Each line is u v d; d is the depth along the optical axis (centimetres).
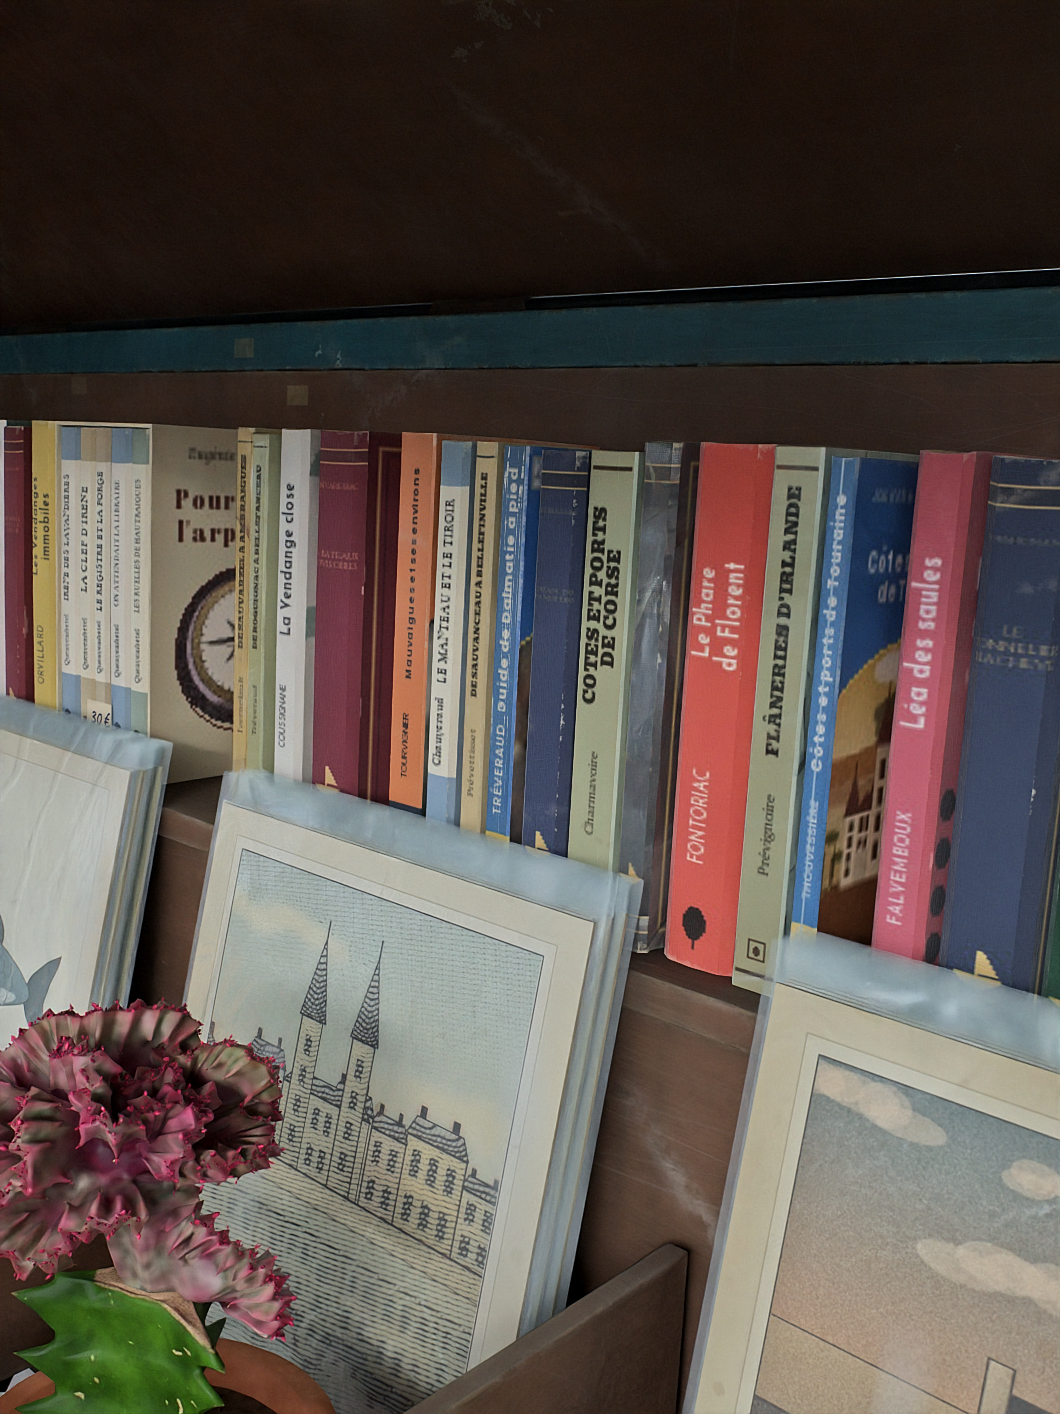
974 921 45.3
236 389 96.3
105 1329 45.7
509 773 58.7
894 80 55.9
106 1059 43.3
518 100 66.9
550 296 79.9
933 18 52.6
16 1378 66.8
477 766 60.0
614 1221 55.3
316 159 78.6
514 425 79.5
